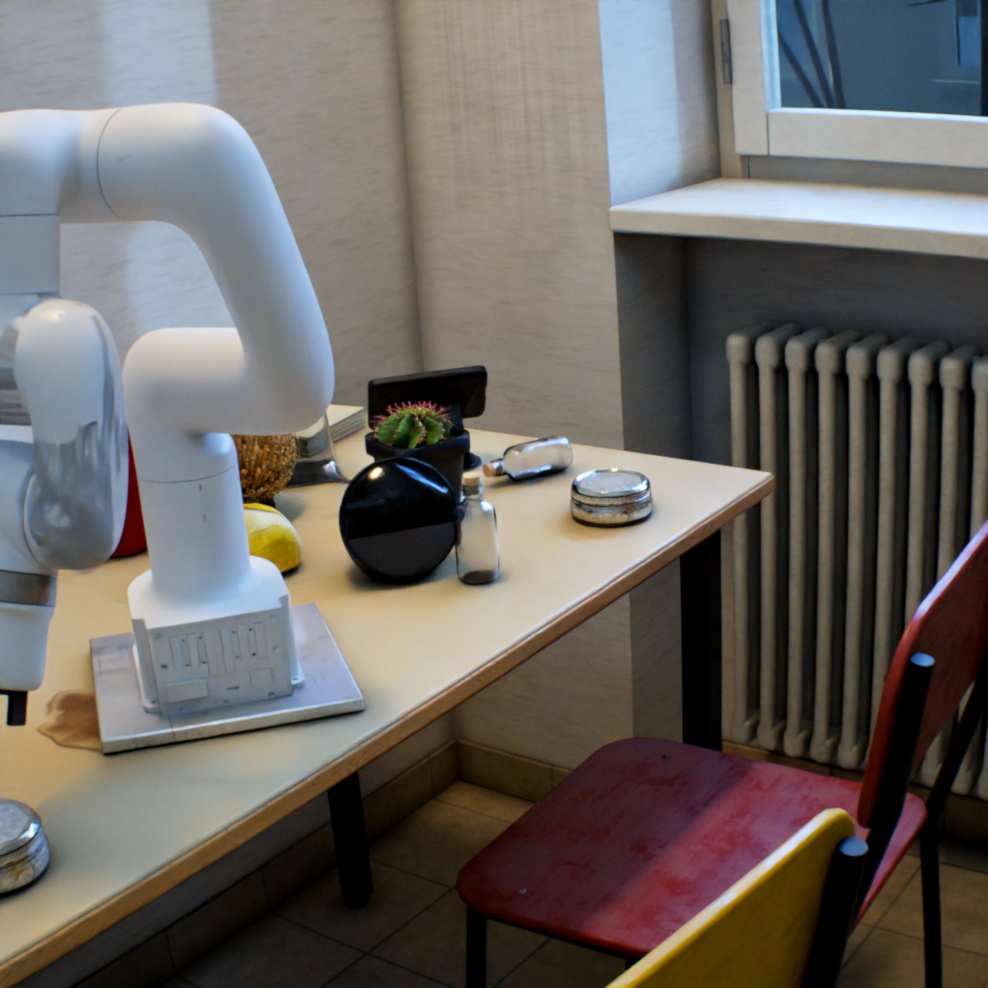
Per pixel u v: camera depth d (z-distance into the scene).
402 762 2.405
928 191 2.031
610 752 1.664
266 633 1.140
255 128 1.943
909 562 1.971
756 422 2.103
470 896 1.412
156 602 1.161
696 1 2.133
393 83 2.150
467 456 1.695
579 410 2.155
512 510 1.568
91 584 1.448
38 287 0.918
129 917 1.952
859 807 1.130
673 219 1.948
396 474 1.398
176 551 1.146
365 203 2.143
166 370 1.098
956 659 1.266
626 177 2.038
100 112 0.974
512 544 1.475
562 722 2.357
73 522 0.911
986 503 1.881
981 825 2.166
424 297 2.262
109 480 0.929
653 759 1.641
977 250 1.705
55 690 1.222
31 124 0.914
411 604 1.351
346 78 2.068
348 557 1.473
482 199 2.142
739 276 2.157
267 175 0.992
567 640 2.300
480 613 1.321
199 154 0.934
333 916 2.157
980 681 1.405
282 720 1.138
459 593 1.368
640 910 1.366
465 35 2.068
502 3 2.015
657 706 2.328
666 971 0.738
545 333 2.149
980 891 2.059
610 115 1.985
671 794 1.565
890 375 1.906
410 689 1.188
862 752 2.127
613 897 1.391
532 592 1.358
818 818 0.846
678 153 2.144
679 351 2.222
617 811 1.542
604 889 1.405
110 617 1.366
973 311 1.951
